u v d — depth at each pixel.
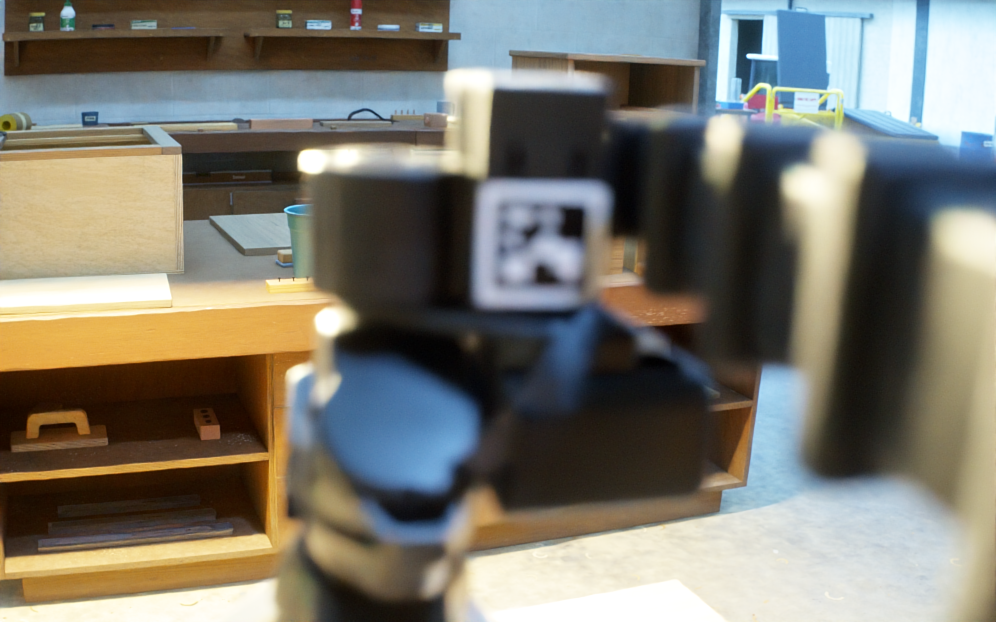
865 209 0.141
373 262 0.263
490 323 0.262
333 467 0.253
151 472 2.652
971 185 0.141
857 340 0.146
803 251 0.175
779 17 11.741
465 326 0.264
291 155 5.018
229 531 2.411
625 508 0.263
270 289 2.205
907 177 0.140
